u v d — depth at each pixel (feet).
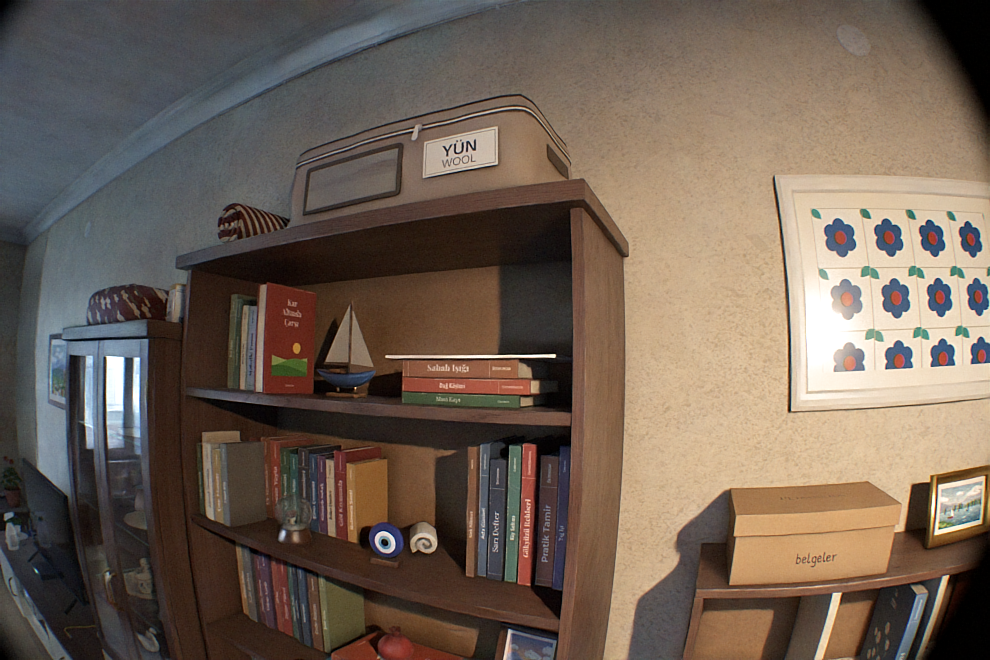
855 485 2.200
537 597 2.363
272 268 3.564
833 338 2.478
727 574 2.174
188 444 3.426
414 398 2.756
